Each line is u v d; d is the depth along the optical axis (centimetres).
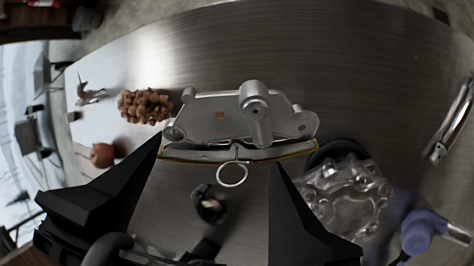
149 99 31.5
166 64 35.2
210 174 38.1
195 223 44.6
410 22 14.7
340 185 17.0
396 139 21.9
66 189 5.4
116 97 44.0
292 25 24.3
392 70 19.5
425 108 17.9
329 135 27.0
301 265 7.8
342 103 24.8
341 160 21.7
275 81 28.2
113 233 5.8
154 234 55.1
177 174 41.9
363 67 21.7
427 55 15.0
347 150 24.4
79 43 180.7
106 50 41.7
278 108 9.8
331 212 17.7
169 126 11.1
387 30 17.7
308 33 23.8
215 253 42.3
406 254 18.6
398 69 18.9
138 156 9.3
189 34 31.4
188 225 46.0
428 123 18.1
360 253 6.4
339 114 25.5
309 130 10.8
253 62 28.7
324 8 21.3
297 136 11.3
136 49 37.3
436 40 12.7
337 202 17.3
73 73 52.6
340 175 18.5
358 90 23.1
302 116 9.8
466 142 12.9
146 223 54.9
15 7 58.6
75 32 159.5
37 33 109.2
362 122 24.1
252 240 39.0
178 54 33.5
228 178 36.7
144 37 35.5
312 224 8.9
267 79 28.6
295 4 22.9
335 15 20.9
